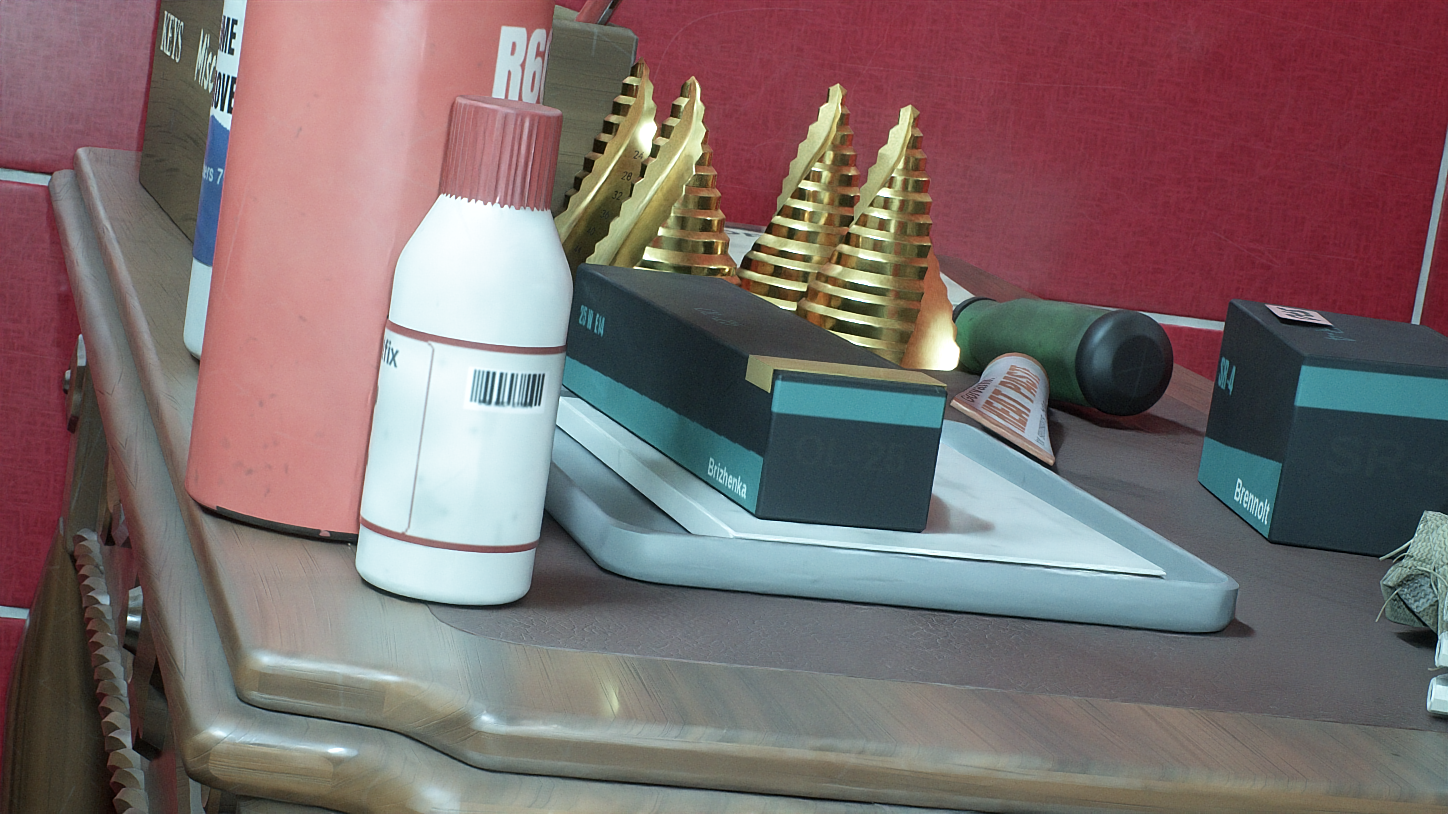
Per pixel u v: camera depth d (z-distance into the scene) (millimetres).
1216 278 1659
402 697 606
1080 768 619
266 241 703
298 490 706
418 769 590
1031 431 961
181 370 896
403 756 596
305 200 698
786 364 752
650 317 828
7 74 1510
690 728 602
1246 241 1659
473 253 654
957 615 731
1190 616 746
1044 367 1065
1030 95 1620
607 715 600
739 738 602
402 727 607
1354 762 652
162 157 1255
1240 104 1644
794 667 658
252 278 706
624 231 925
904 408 753
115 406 902
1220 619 749
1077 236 1638
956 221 1623
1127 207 1641
